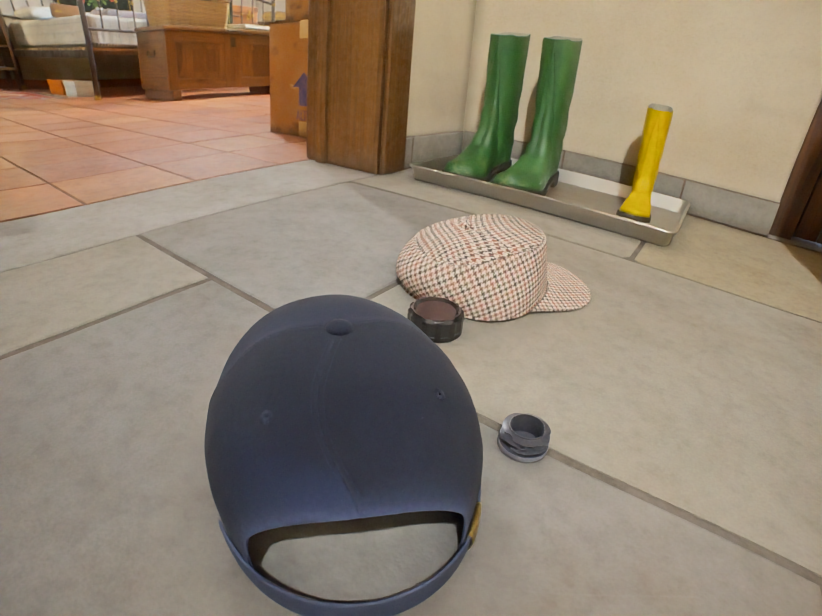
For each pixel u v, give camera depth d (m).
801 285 0.715
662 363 0.463
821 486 0.315
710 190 1.023
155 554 0.237
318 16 1.033
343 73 1.066
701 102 0.974
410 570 0.248
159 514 0.261
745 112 0.926
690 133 1.013
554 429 0.365
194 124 1.817
